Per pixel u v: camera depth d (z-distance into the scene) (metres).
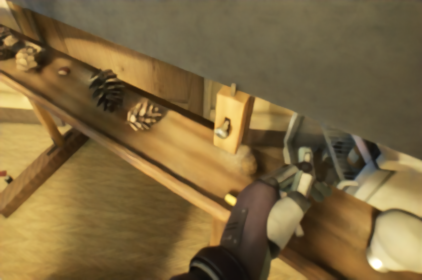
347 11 0.269
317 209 0.423
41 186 1.439
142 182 1.447
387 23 0.257
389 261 0.330
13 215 1.329
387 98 0.298
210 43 0.394
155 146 0.519
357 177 0.740
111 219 1.301
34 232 1.267
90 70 0.756
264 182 0.288
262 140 1.589
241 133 0.481
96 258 1.179
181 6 0.384
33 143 1.658
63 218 1.310
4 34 0.813
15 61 0.747
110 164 1.535
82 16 0.543
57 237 1.247
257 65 0.370
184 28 0.406
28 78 0.687
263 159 0.494
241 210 0.269
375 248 0.346
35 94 0.627
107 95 0.569
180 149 0.513
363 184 0.713
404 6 0.242
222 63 0.404
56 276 1.137
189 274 0.213
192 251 1.192
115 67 1.510
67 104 0.612
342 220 0.411
